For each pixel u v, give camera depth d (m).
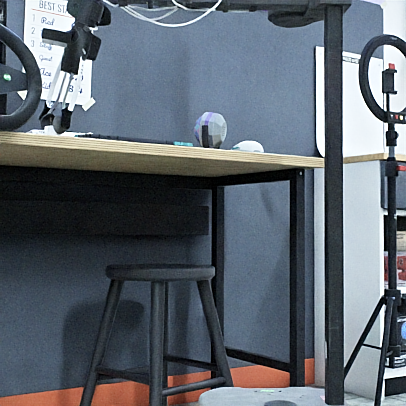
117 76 2.164
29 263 1.988
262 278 2.443
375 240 2.330
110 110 2.147
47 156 1.676
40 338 1.997
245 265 2.405
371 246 2.343
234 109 2.406
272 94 2.501
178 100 2.283
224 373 1.849
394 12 2.873
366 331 2.074
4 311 1.943
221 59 2.384
